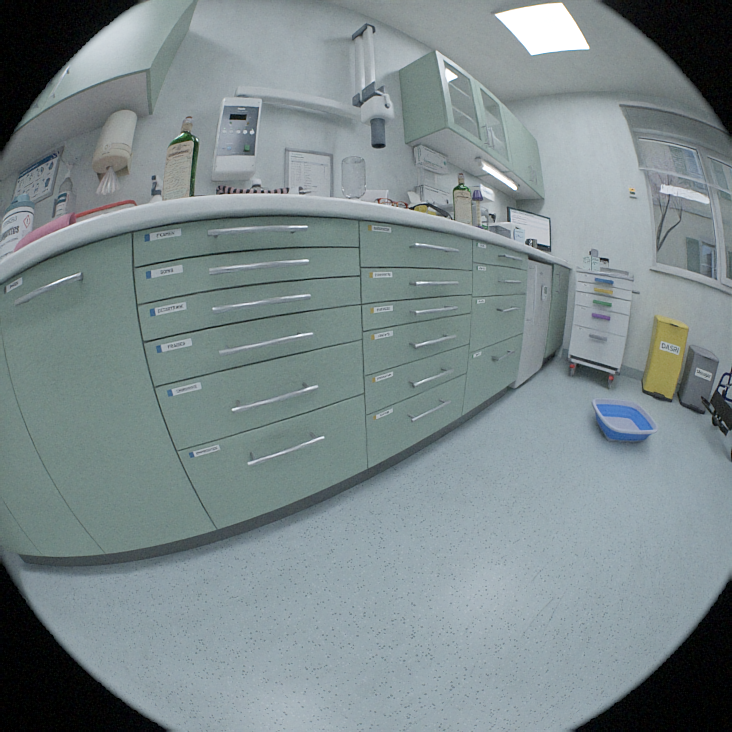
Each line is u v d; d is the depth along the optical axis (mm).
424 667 270
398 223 651
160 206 304
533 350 1547
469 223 848
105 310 303
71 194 342
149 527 401
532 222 1831
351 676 255
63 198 314
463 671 240
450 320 876
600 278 1302
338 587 499
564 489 719
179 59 361
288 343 556
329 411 663
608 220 1405
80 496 274
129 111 321
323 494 797
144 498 394
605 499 604
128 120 342
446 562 557
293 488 647
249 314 489
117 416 347
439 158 1293
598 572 362
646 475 609
